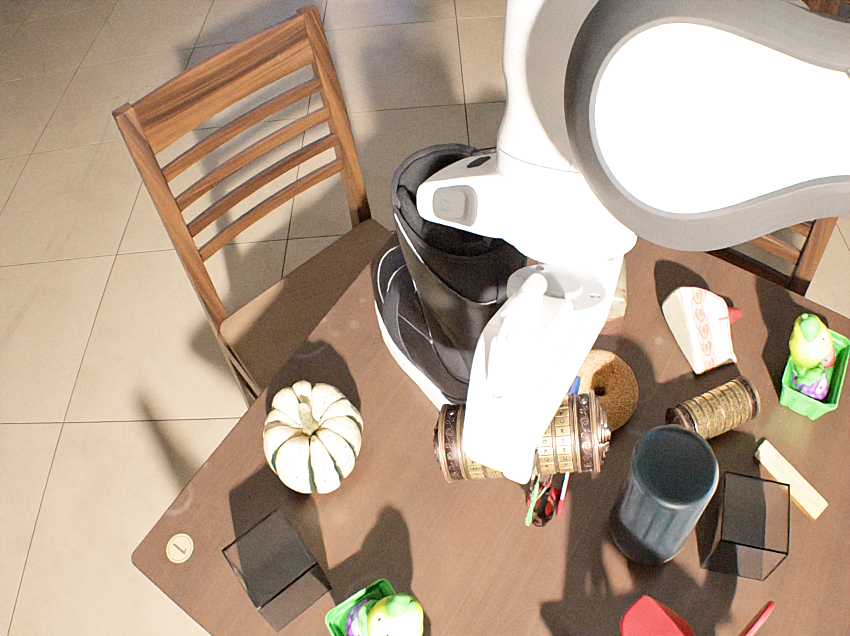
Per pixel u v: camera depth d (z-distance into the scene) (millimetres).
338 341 931
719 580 691
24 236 2281
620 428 815
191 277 1269
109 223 2268
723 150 213
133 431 1763
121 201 2331
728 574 694
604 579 709
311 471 744
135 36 3068
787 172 209
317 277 1399
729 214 224
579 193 347
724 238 237
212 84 1150
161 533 784
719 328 845
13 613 1478
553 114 338
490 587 717
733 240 237
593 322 464
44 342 1976
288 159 1320
